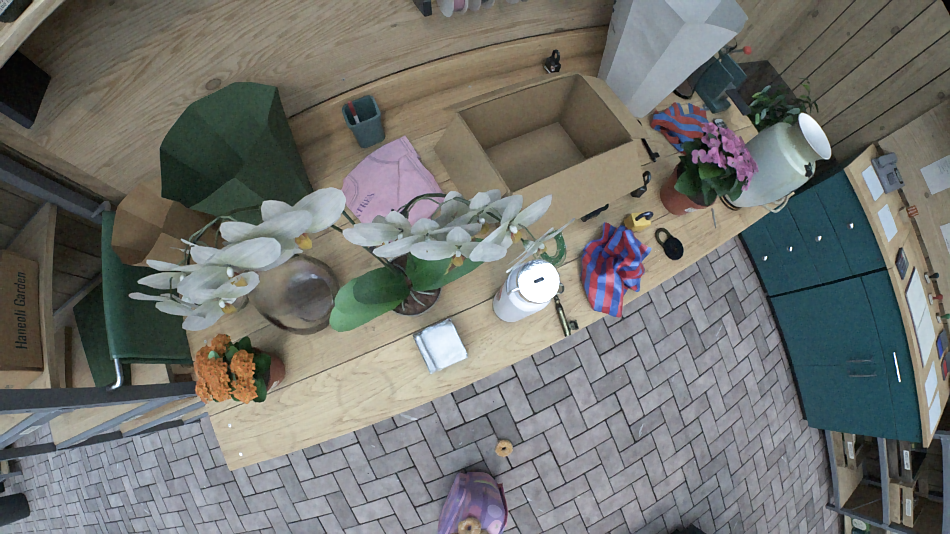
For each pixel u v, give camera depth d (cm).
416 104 79.7
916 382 59.5
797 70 110.8
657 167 76.3
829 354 112.8
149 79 38.3
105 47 27.7
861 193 76.6
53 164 36.4
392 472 140.7
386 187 73.2
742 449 139.1
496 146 76.3
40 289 34.0
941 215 56.7
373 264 70.2
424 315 67.9
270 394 63.7
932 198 59.7
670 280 161.6
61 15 18.3
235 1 36.2
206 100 44.1
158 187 50.7
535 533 133.1
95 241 61.7
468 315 68.0
